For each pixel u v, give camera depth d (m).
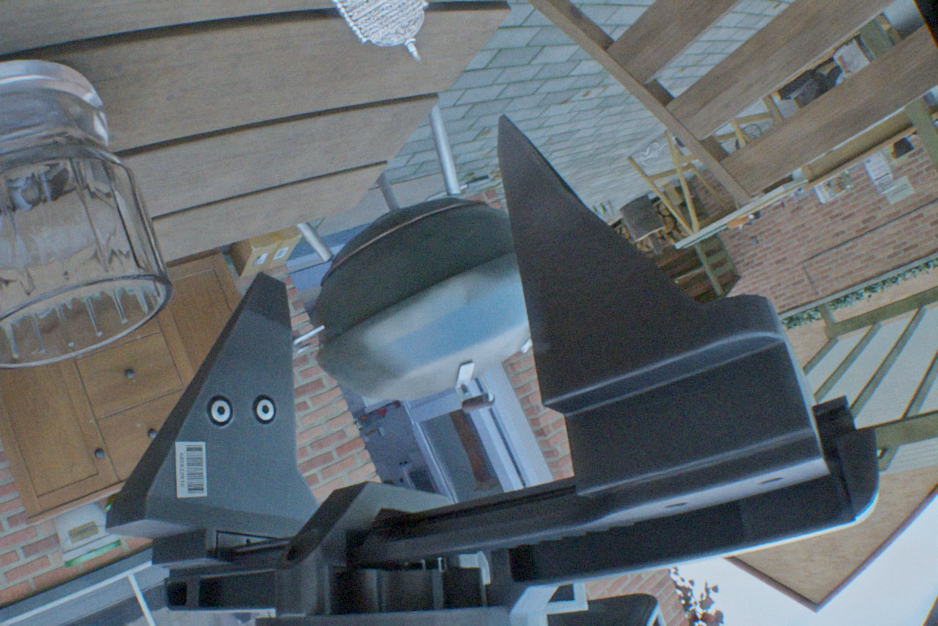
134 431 2.105
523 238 0.094
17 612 2.053
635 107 3.135
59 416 2.033
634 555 0.086
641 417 0.069
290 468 0.172
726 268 6.814
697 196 7.030
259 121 0.319
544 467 3.284
